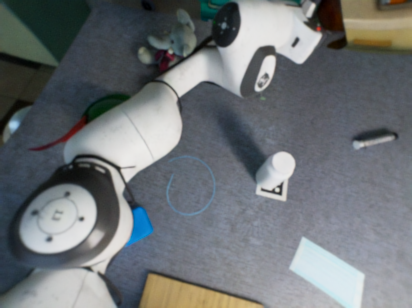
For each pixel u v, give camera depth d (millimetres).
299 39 437
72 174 264
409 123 825
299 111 836
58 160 750
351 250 666
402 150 787
